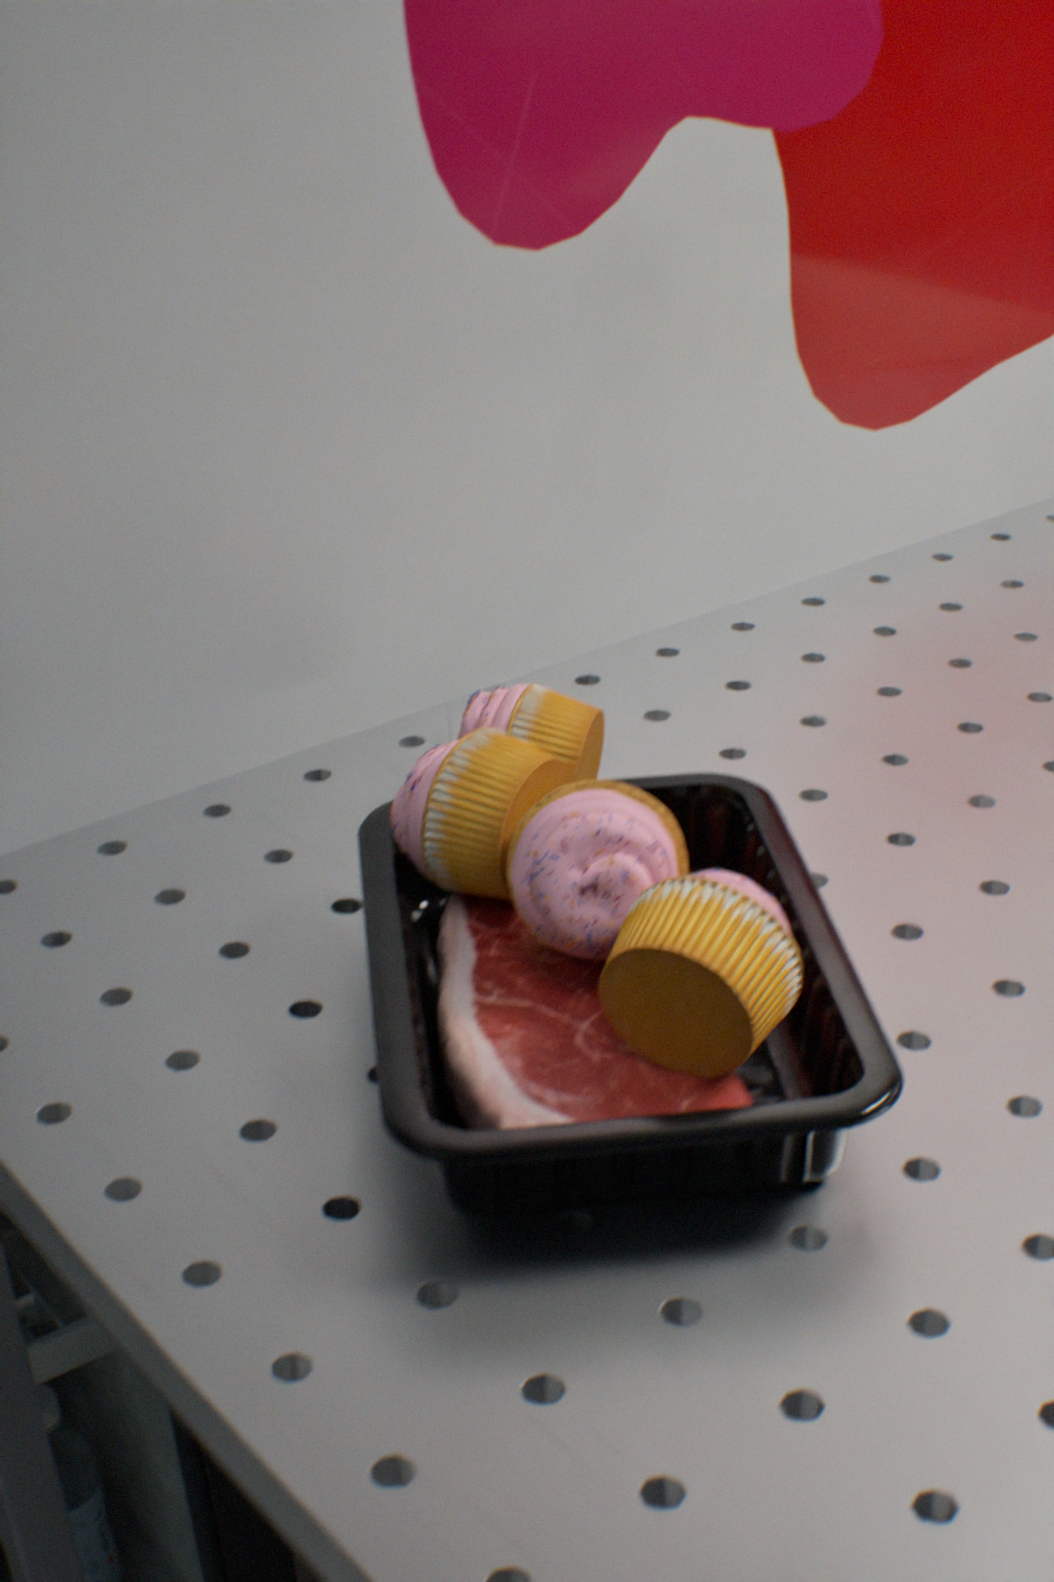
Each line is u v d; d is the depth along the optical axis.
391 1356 0.562
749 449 1.019
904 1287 0.582
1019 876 0.794
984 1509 0.501
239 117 0.773
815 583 1.076
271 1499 0.533
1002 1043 0.692
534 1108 0.627
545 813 0.679
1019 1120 0.652
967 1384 0.544
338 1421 0.539
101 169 0.745
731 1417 0.537
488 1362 0.559
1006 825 0.832
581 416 0.942
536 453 0.933
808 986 0.678
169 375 0.798
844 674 0.970
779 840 0.740
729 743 0.906
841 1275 0.588
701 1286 0.586
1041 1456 0.517
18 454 0.769
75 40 0.717
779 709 0.937
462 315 0.878
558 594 0.974
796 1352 0.559
